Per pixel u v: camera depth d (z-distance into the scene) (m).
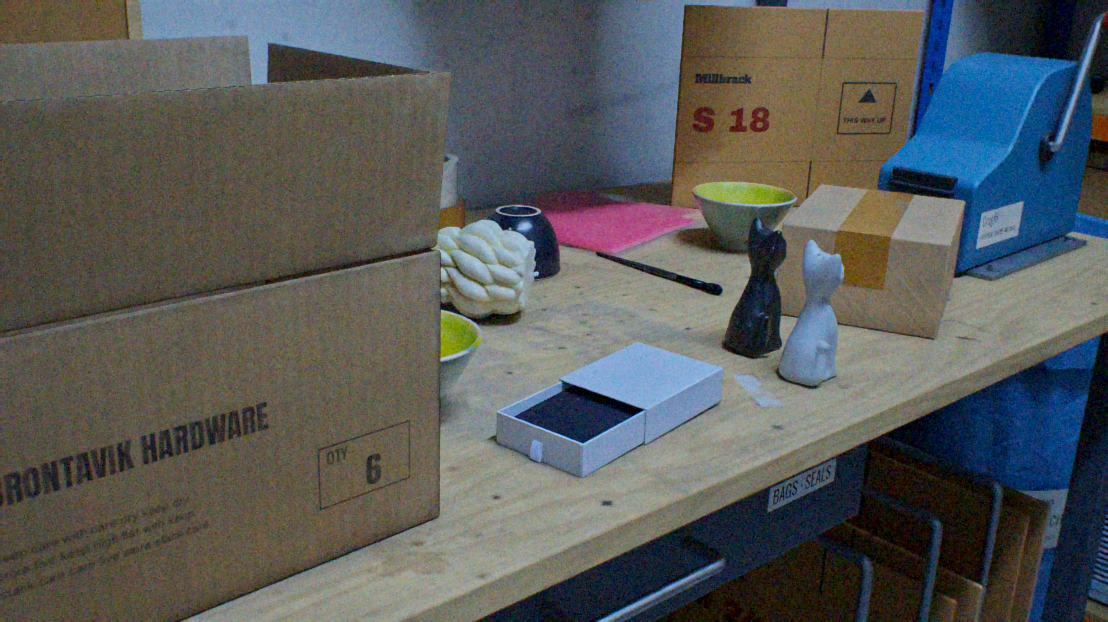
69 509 0.506
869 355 0.966
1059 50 2.307
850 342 0.996
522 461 0.748
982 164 1.190
